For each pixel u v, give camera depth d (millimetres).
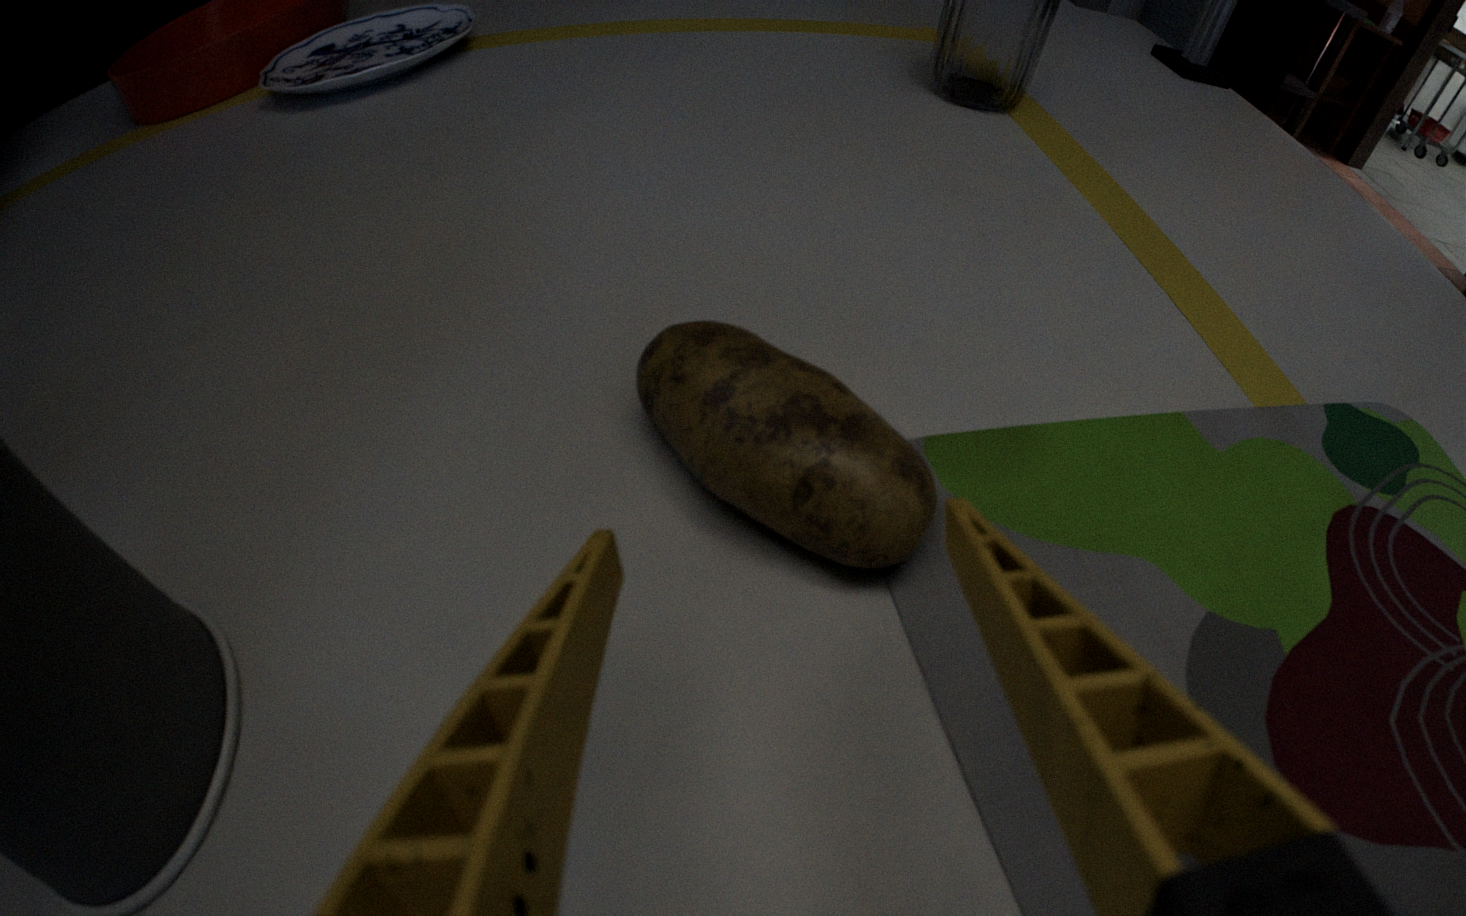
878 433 180
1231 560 237
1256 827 83
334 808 121
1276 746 203
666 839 146
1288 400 303
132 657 86
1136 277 322
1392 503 285
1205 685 207
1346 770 206
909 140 341
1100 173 379
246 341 168
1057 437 243
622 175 264
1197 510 245
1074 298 296
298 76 247
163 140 203
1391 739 218
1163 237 354
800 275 255
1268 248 390
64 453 120
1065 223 332
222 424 151
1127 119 450
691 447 174
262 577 138
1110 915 82
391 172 231
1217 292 338
